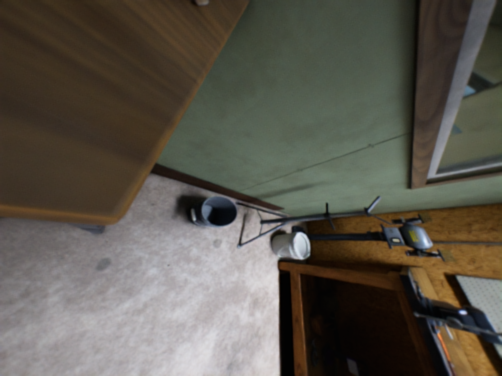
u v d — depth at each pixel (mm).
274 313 1155
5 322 429
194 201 975
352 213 745
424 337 671
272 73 334
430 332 666
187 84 67
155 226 772
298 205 1397
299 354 981
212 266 921
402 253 1326
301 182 894
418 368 1036
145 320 635
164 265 746
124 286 623
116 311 585
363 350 1245
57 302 499
